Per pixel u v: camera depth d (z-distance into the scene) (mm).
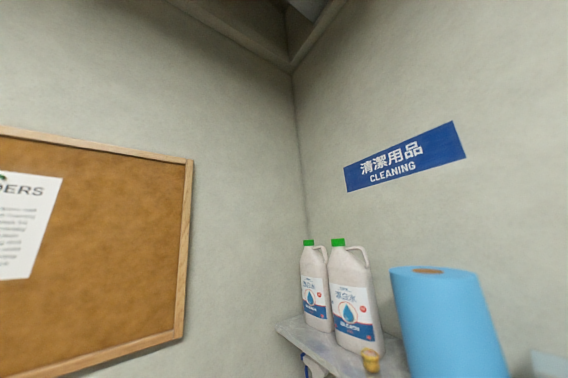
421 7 472
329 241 671
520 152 318
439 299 273
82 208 393
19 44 413
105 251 396
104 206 414
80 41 481
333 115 705
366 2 618
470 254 360
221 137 650
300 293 674
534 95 311
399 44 512
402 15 511
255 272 595
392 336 460
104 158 436
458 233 377
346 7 693
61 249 361
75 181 397
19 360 305
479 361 244
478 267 350
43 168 375
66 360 330
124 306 392
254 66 846
